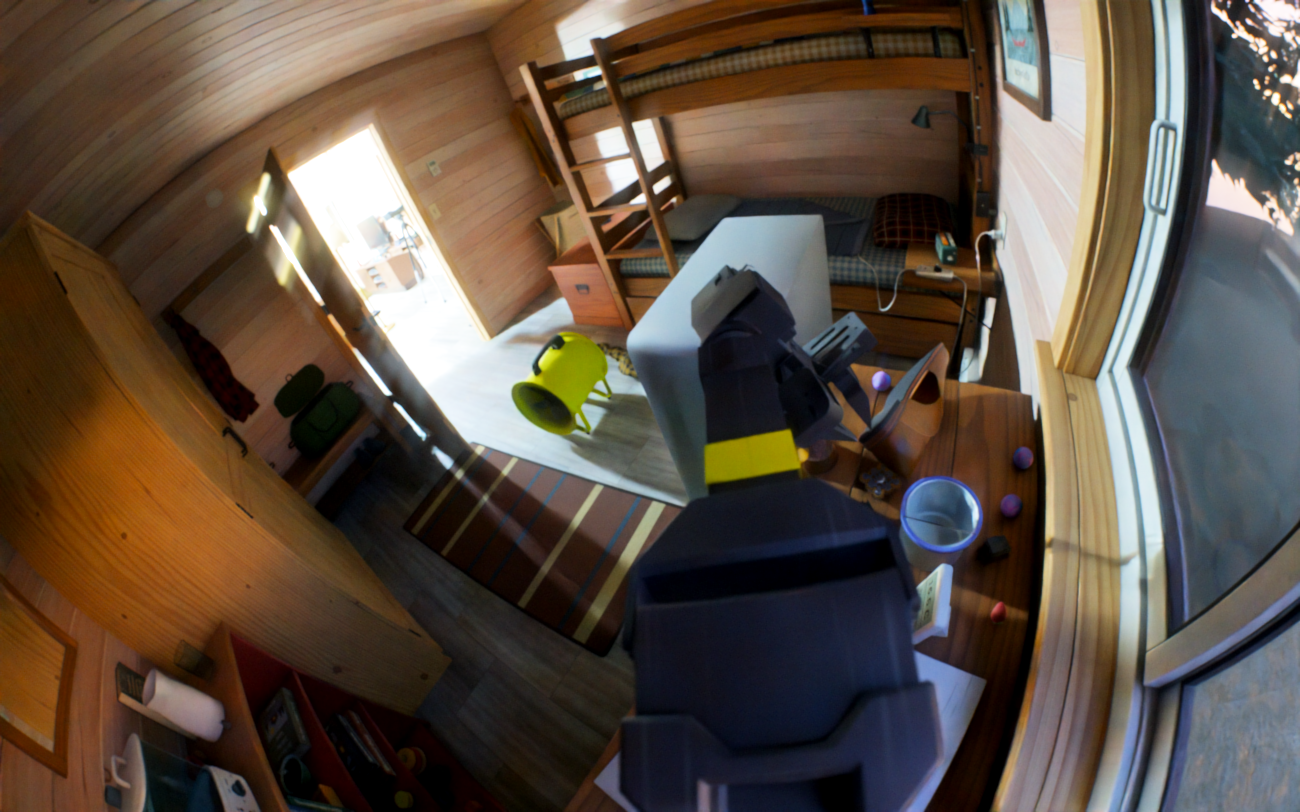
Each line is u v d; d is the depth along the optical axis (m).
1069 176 0.429
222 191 1.532
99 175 0.559
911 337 1.808
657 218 2.039
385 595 1.621
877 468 0.647
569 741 1.198
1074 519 0.364
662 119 2.635
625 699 1.269
